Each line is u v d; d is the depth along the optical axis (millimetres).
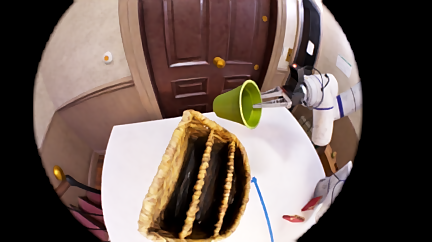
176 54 542
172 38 474
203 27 459
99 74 411
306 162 304
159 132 523
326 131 133
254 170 359
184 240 73
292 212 127
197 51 555
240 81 776
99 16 179
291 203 173
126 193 265
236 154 358
